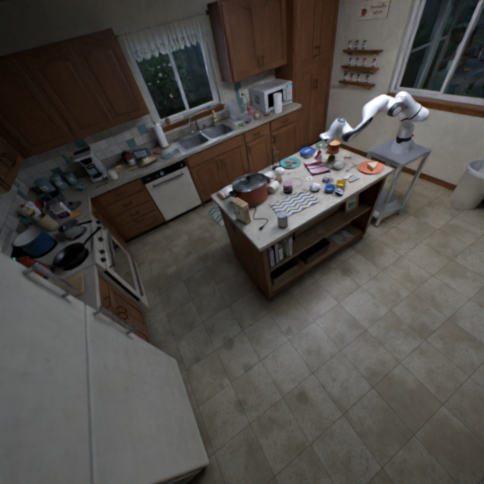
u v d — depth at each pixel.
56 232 2.098
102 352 1.009
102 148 2.793
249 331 2.035
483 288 1.924
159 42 2.456
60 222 2.195
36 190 2.689
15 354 0.629
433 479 1.276
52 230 2.112
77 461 0.632
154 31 2.412
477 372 1.557
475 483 1.241
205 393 1.767
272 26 2.688
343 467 1.369
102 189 2.515
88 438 0.705
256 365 1.837
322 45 3.006
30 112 2.077
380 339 1.802
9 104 1.982
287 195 1.839
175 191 3.019
